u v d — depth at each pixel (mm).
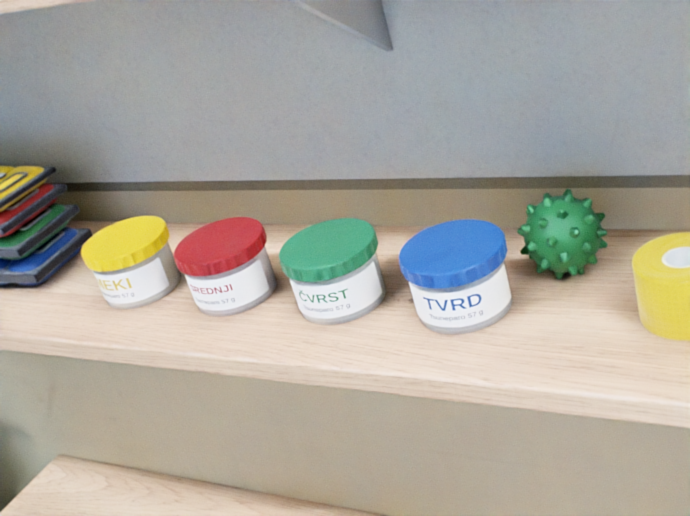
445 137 929
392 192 991
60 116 1158
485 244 805
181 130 1081
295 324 894
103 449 1505
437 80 901
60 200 1239
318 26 929
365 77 935
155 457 1449
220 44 994
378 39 881
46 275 1089
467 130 914
